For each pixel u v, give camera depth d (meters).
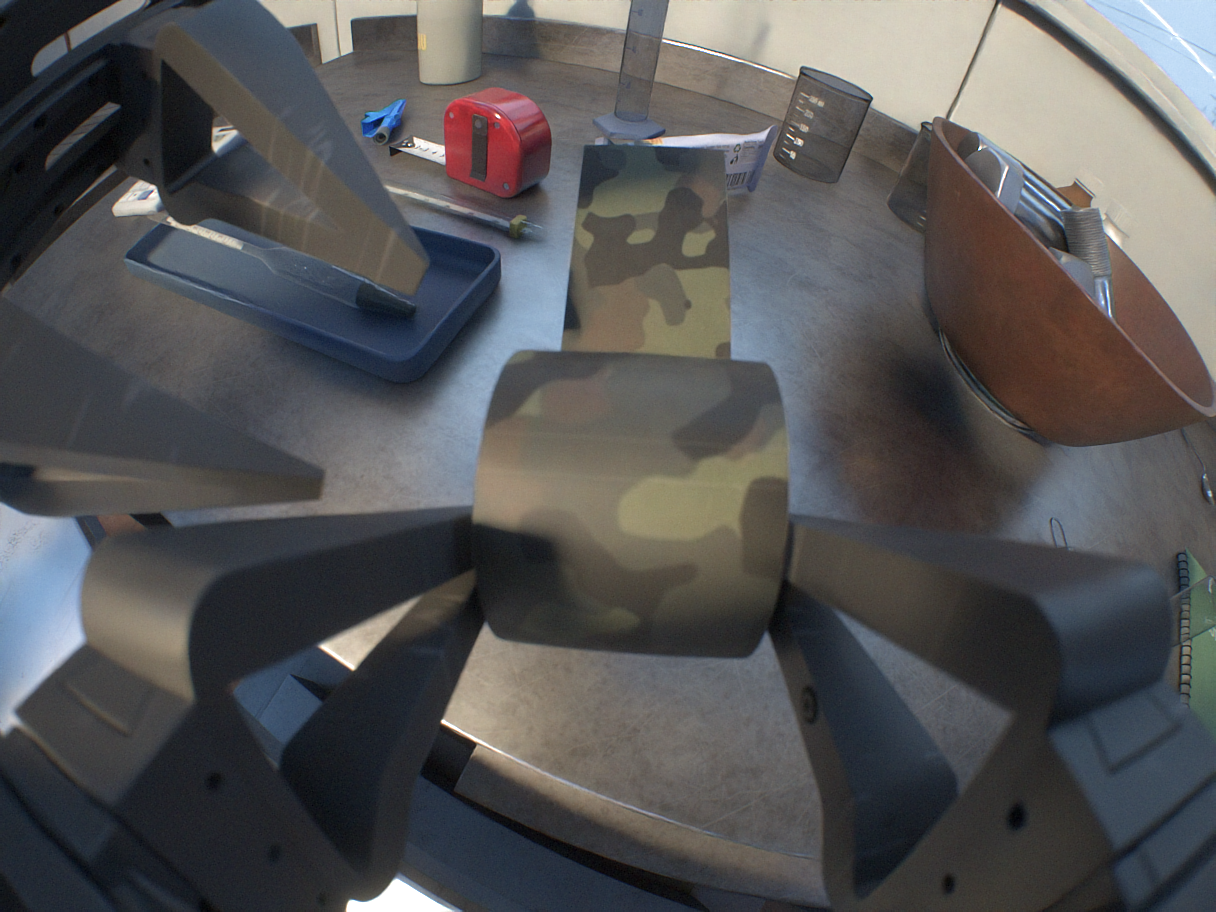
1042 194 0.195
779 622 0.078
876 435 0.233
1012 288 0.170
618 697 0.159
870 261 0.324
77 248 0.265
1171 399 0.120
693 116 0.435
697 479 0.068
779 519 0.067
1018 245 0.154
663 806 0.140
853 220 0.357
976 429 0.248
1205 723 0.129
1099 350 0.140
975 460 0.235
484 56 0.516
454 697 0.152
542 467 0.070
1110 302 0.166
